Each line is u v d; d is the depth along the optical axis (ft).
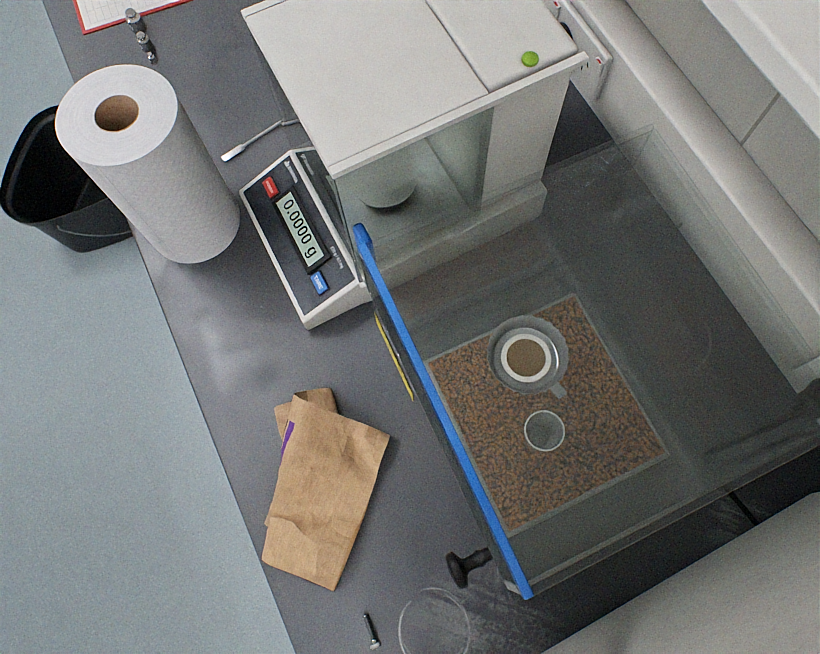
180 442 5.475
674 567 2.361
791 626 1.295
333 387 2.608
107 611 5.022
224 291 2.759
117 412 5.570
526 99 2.062
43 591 5.076
